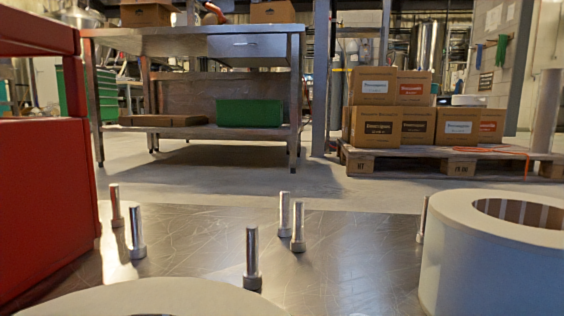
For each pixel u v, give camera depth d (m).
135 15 1.951
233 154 2.421
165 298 0.121
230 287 0.129
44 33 0.273
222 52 1.618
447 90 10.779
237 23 11.133
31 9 8.631
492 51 4.738
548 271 0.171
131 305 0.116
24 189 0.259
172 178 1.579
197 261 0.329
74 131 0.314
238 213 0.482
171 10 2.065
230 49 1.611
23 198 0.258
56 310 0.112
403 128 1.922
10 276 0.248
